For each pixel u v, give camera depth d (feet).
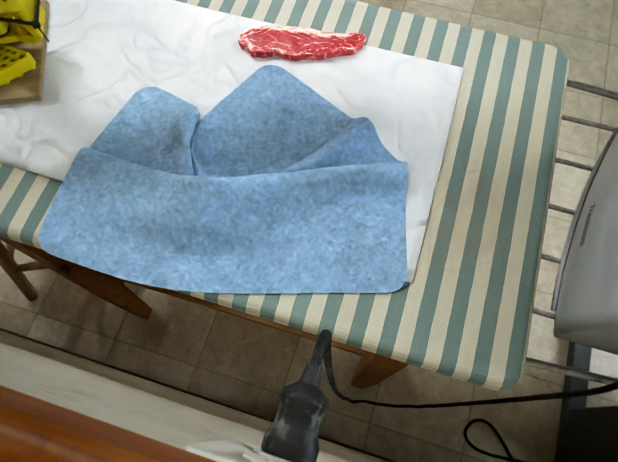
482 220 1.639
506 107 1.804
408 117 1.778
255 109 1.786
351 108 1.793
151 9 1.976
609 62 5.431
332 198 1.627
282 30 1.890
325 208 1.629
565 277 1.557
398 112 1.786
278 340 4.335
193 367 4.254
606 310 1.351
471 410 4.113
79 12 1.971
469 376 1.465
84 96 1.820
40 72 1.828
